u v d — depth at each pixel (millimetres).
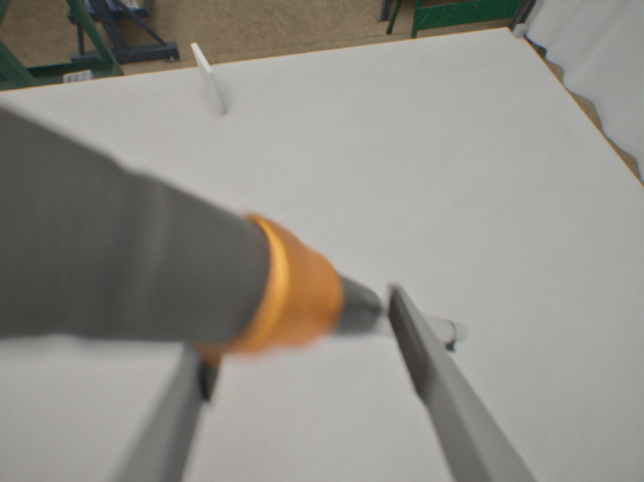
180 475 57
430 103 599
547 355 404
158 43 1953
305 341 69
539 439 364
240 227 51
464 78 631
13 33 1970
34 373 385
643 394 386
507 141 561
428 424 369
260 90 606
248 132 559
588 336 416
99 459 348
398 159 539
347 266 452
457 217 491
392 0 2200
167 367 390
